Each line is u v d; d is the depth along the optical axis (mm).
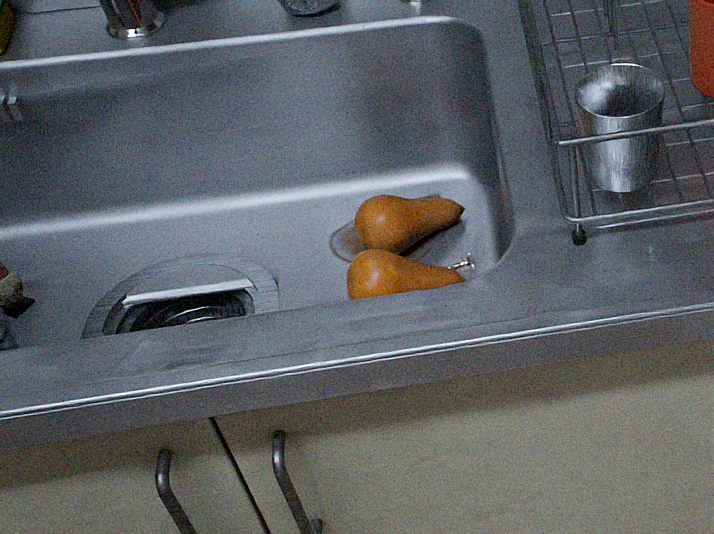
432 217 1184
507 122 1014
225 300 1221
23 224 1241
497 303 852
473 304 853
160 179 1233
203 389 812
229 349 833
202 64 1145
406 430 932
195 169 1230
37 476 898
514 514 1047
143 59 1132
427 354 823
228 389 816
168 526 972
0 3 1138
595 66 1070
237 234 1231
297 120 1206
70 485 912
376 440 935
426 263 1183
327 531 1017
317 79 1175
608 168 869
